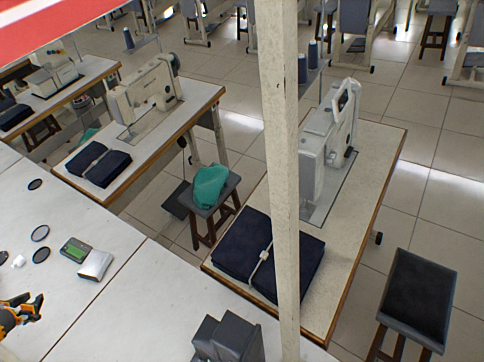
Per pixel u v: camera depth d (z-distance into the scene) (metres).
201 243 2.328
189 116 2.046
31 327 1.200
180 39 5.183
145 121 2.087
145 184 2.429
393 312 1.313
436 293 1.328
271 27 0.377
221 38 4.942
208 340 0.946
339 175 1.490
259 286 1.121
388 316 1.333
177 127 1.980
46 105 2.477
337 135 1.308
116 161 1.758
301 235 1.215
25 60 3.277
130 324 1.148
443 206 2.224
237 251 1.210
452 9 3.261
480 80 3.160
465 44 2.917
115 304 1.212
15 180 1.861
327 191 1.434
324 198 1.409
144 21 5.854
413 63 3.571
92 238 1.459
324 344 1.005
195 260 2.235
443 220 2.149
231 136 3.165
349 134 1.462
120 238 1.433
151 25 5.304
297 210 0.577
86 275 1.286
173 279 1.247
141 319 1.154
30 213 1.642
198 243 2.272
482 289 1.807
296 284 0.697
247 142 3.060
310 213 1.363
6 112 2.414
